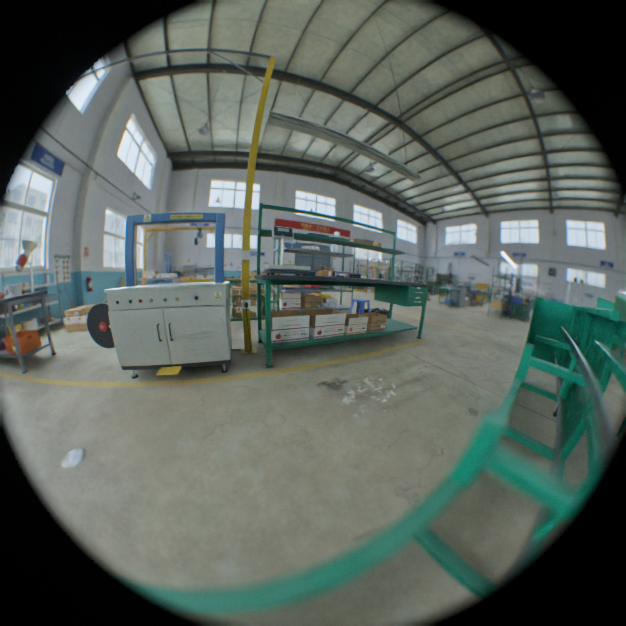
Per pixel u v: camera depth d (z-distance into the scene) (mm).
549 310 1068
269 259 12098
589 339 400
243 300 1729
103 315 1017
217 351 1338
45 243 1331
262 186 10730
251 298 3403
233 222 10554
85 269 2720
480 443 206
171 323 1146
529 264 8958
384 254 16299
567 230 5367
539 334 1178
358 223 2517
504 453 172
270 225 11607
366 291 11343
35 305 1134
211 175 9158
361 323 2190
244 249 1671
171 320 1142
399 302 2352
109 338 1068
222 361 1387
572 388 479
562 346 613
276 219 11675
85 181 1984
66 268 2119
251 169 1502
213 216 1339
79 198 2037
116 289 910
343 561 126
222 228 1396
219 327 1312
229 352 1400
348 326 2120
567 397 511
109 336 1066
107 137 1949
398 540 148
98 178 2364
